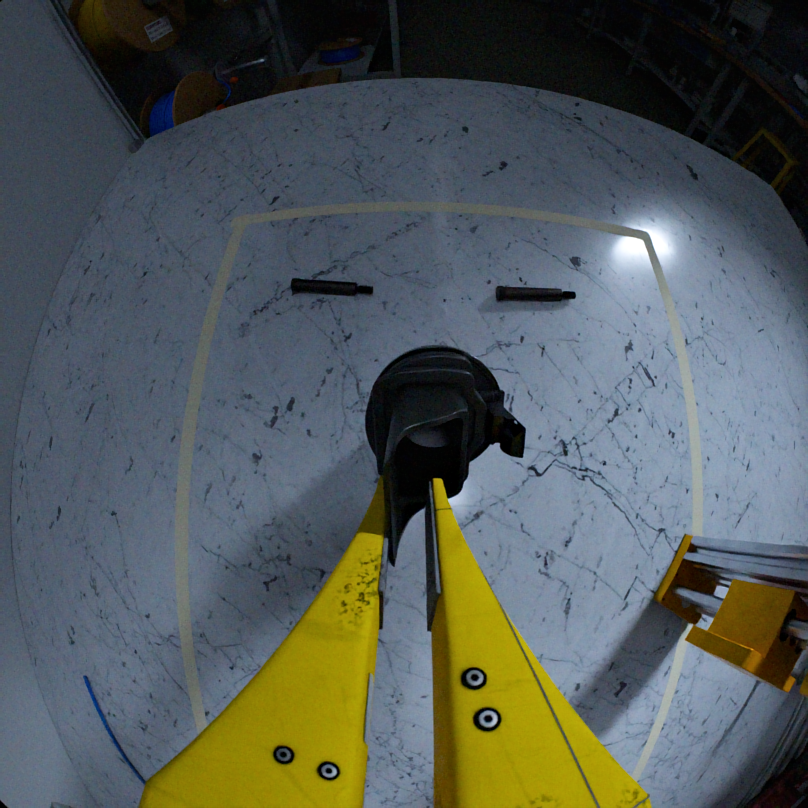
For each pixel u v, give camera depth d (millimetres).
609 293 231
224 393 225
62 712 135
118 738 138
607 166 274
